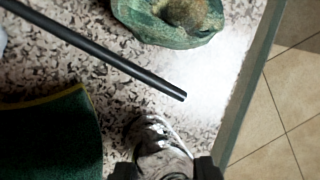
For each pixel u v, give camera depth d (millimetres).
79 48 231
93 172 237
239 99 1302
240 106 1311
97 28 239
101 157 236
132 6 203
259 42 1259
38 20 216
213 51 265
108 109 257
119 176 173
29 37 230
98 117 256
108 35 242
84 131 228
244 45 270
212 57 266
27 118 216
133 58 251
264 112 1350
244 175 1407
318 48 1332
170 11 222
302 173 1479
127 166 183
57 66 239
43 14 228
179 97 258
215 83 273
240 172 1398
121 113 260
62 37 224
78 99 221
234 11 260
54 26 220
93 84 249
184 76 265
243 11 262
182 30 211
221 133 1323
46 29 220
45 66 237
